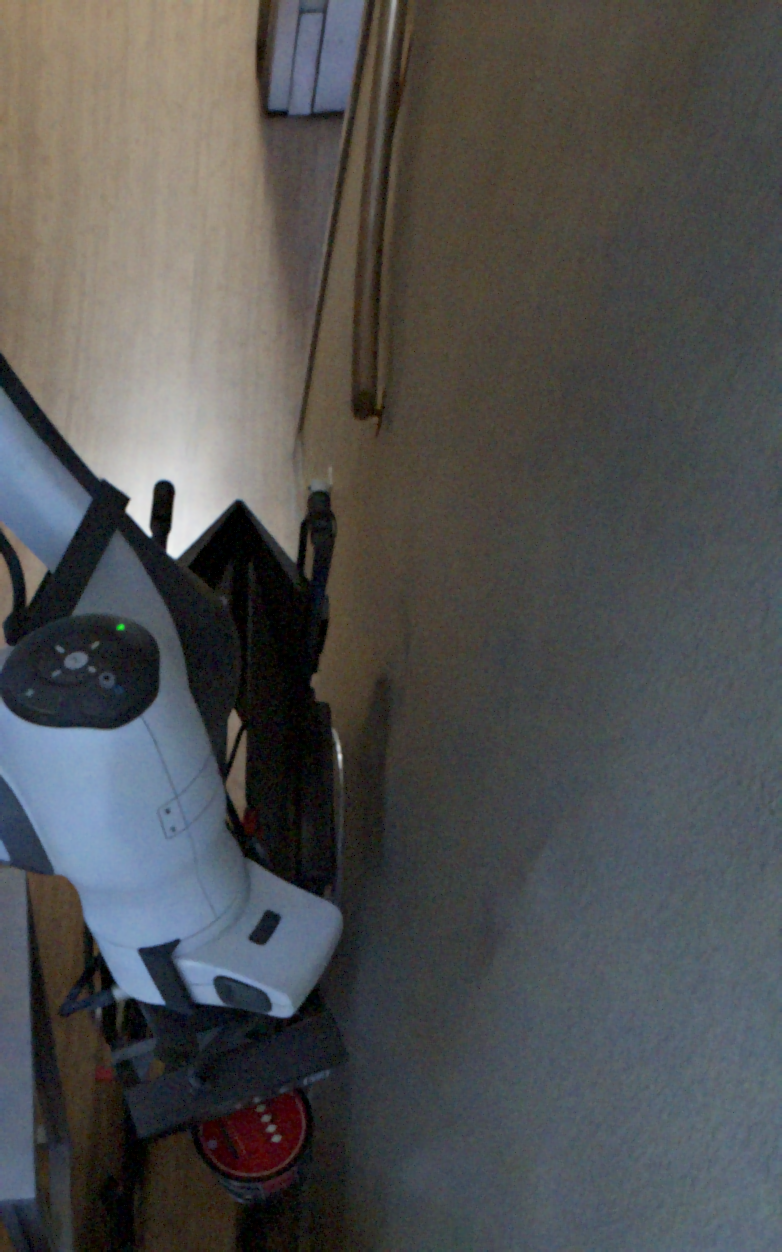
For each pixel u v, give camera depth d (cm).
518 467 80.0
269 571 124.3
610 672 60.3
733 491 48.9
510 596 80.3
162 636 45.9
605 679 61.1
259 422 271.1
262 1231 149.3
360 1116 133.1
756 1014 43.6
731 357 52.3
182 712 38.9
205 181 304.6
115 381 276.6
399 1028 114.1
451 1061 92.5
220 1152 64.8
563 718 68.3
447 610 100.7
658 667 53.9
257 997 47.3
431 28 148.7
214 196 303.0
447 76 132.9
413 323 128.2
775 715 42.9
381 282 156.4
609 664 60.5
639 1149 54.7
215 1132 65.1
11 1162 90.5
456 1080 90.6
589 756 63.6
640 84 73.2
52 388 274.6
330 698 183.7
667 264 61.8
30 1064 94.5
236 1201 177.9
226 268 294.5
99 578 46.5
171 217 300.3
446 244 117.0
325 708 123.6
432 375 113.9
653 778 54.4
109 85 312.8
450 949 95.2
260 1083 51.2
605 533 62.0
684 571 51.8
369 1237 122.9
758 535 46.2
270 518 253.9
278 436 268.8
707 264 57.4
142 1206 177.1
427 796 107.2
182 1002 49.0
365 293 138.7
